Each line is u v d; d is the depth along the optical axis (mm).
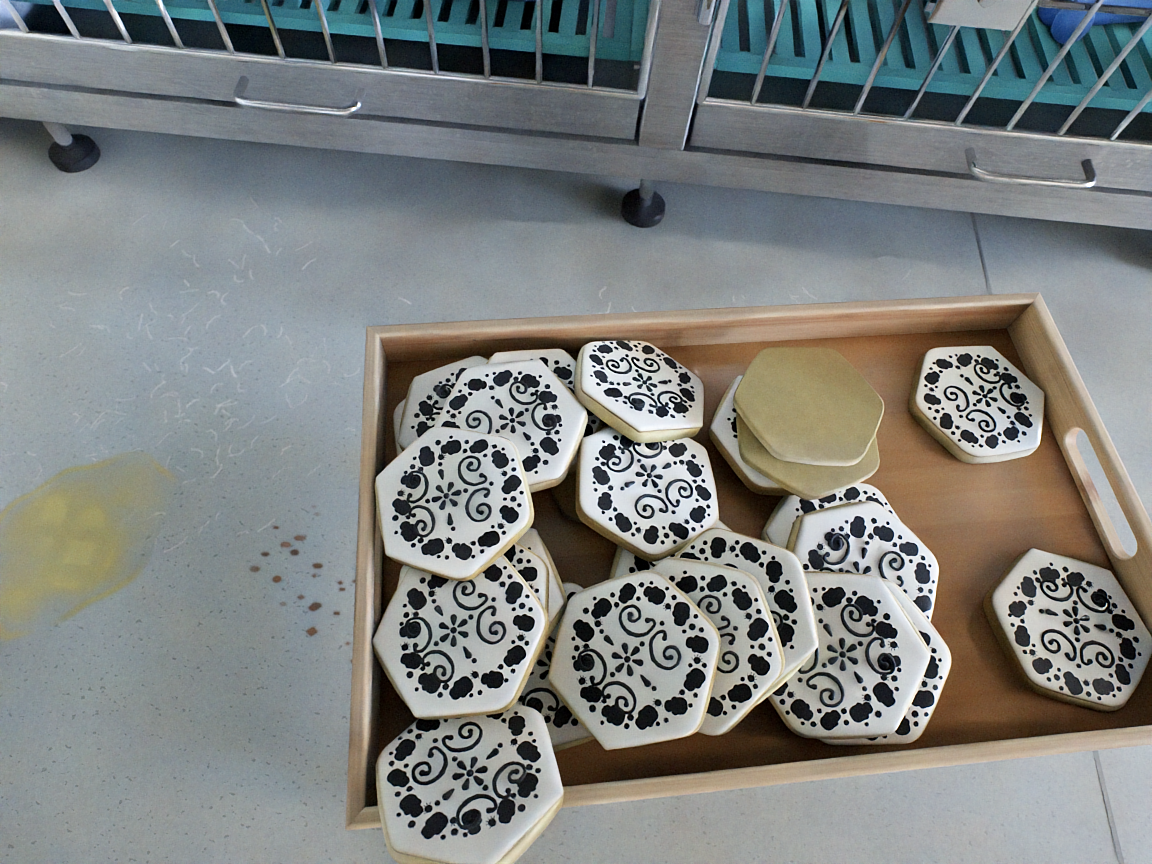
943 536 428
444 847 299
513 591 368
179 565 593
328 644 570
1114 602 404
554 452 404
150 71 621
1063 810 538
